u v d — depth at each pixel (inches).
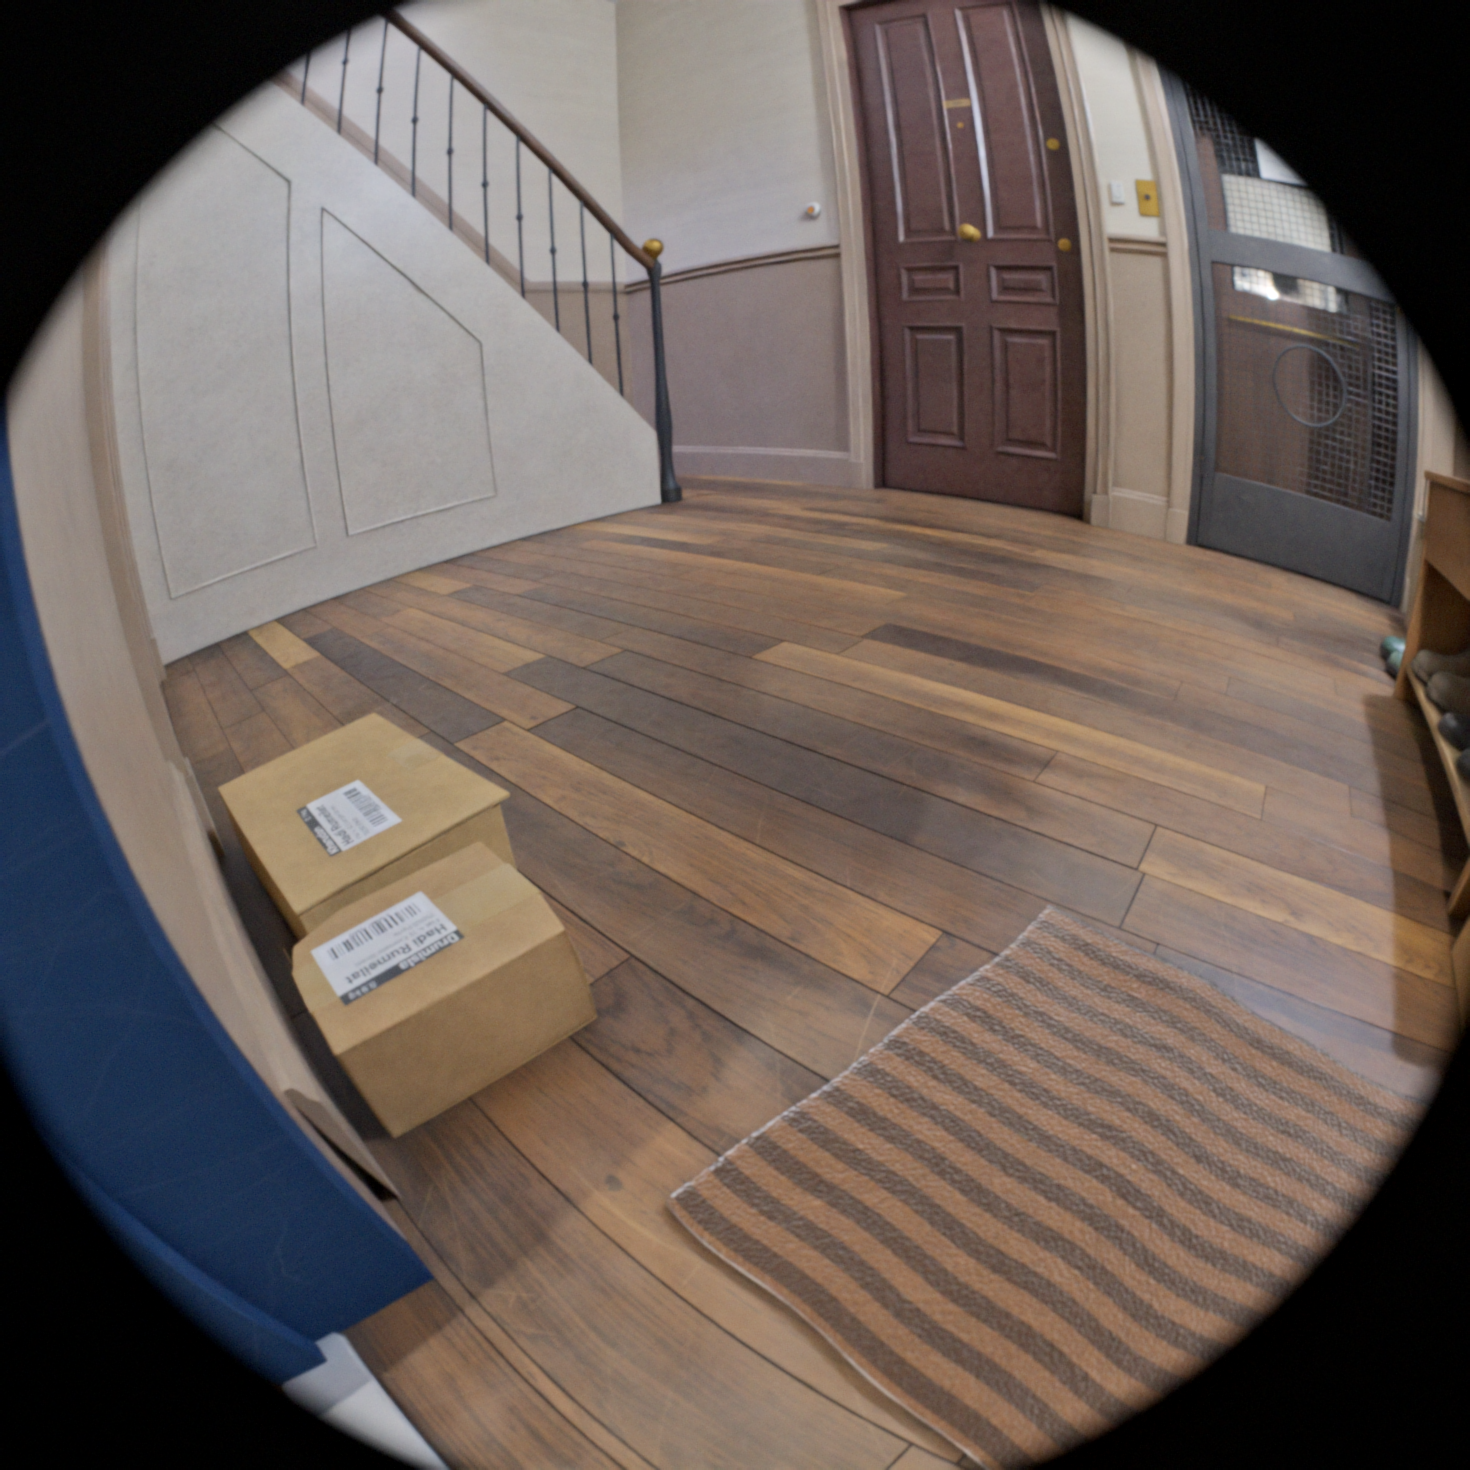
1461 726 22.51
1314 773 28.15
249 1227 8.11
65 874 5.58
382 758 27.01
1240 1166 12.06
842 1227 13.30
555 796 31.42
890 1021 19.34
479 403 75.03
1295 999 16.63
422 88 73.04
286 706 43.00
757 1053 18.68
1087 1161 13.74
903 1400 8.89
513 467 81.54
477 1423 8.51
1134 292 65.33
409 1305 11.12
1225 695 36.85
